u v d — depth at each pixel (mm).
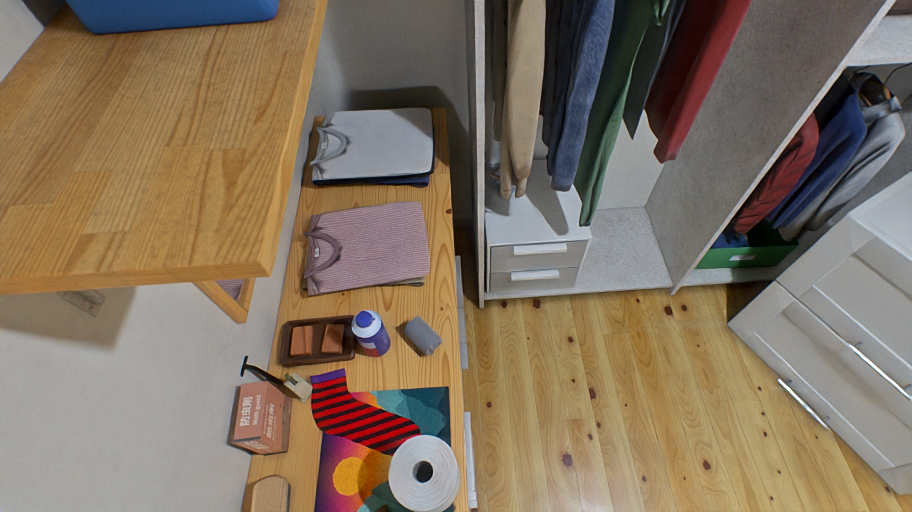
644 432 1699
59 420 513
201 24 513
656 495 1584
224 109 437
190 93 452
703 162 1661
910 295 1238
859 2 990
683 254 1859
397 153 1314
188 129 423
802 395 1735
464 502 883
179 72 472
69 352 532
